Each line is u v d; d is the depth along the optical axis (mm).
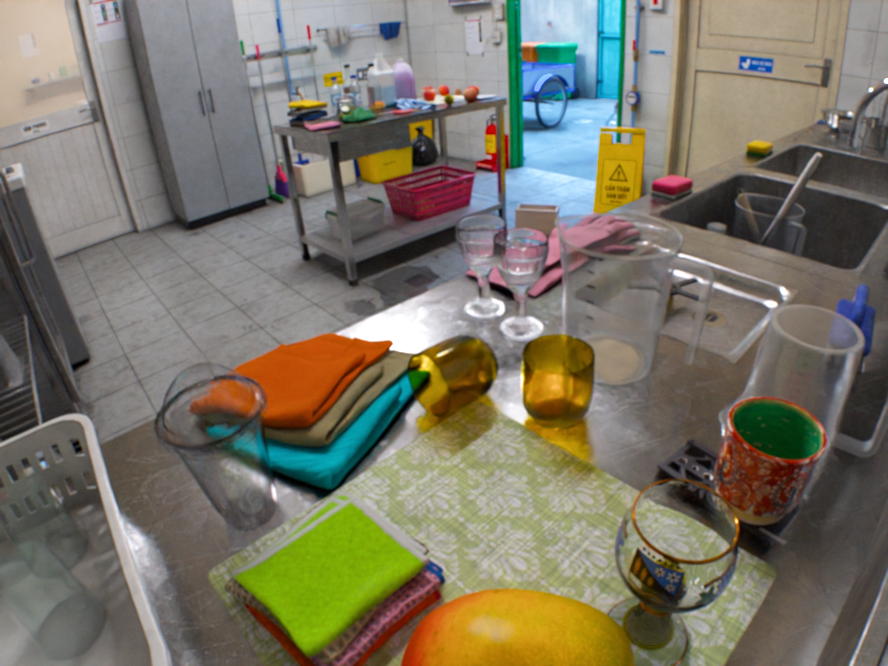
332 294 2706
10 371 1071
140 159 3740
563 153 5046
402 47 4913
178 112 3417
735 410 438
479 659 260
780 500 402
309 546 425
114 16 3212
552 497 494
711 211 1360
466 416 605
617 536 313
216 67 3471
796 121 2830
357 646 357
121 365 2250
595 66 8031
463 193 3207
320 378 635
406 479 527
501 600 299
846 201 1243
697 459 512
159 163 3850
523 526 468
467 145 4921
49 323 1953
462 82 4636
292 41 4190
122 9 3230
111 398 2034
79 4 3026
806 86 2699
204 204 3791
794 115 2824
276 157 4230
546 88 6030
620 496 488
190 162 3607
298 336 2366
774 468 387
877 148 1724
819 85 2640
